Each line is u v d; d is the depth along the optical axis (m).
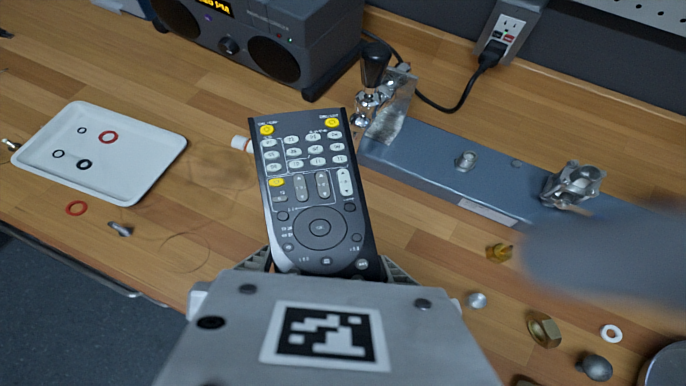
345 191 0.233
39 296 1.346
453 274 0.539
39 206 0.555
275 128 0.239
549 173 0.571
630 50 0.570
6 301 1.334
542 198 0.519
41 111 0.624
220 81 0.667
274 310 0.135
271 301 0.141
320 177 0.233
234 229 0.553
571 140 0.647
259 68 0.649
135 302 1.352
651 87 0.605
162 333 1.312
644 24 0.532
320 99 0.660
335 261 0.226
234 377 0.102
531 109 0.671
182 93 0.652
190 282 0.518
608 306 0.529
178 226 0.551
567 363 0.495
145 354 1.282
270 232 0.229
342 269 0.227
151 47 0.693
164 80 0.663
